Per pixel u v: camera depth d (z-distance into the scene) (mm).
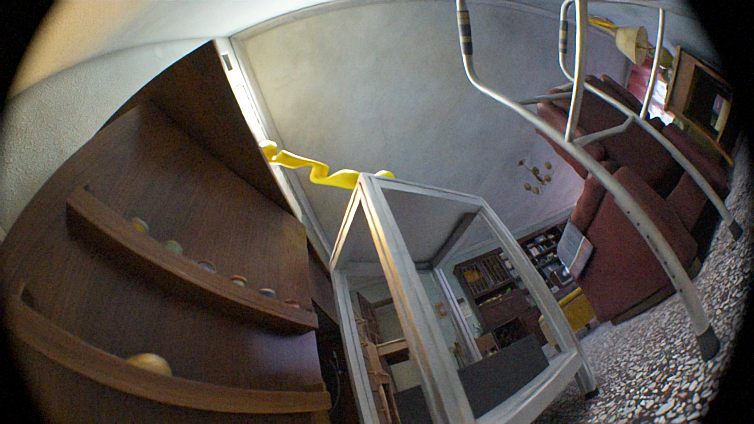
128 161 222
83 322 90
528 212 4463
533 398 242
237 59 1454
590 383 277
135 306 165
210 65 307
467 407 220
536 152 3202
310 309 417
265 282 406
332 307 827
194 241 302
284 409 222
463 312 3876
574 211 812
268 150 929
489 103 2424
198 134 395
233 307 280
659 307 321
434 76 2087
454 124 2568
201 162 393
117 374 84
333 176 1093
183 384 140
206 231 336
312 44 1625
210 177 402
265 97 1859
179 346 194
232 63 1363
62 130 163
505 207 4069
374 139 2503
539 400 239
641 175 456
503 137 2851
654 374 124
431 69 2024
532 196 4070
